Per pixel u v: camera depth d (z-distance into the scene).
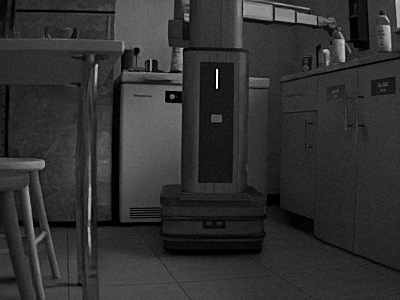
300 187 2.708
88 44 1.003
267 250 2.290
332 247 2.334
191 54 2.101
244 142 2.134
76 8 2.665
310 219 2.726
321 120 2.480
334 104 2.352
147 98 2.811
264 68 3.755
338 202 2.309
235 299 1.577
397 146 1.862
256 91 2.989
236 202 2.132
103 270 1.887
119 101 2.827
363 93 2.101
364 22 2.798
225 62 2.101
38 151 2.641
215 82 2.102
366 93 2.078
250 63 3.722
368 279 1.764
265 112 3.010
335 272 1.884
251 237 2.139
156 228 2.807
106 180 2.751
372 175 2.034
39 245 2.252
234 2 2.120
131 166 2.800
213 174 2.115
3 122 2.890
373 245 2.007
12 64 1.169
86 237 1.066
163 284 1.734
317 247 2.341
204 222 2.140
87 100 1.056
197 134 2.108
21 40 0.963
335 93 2.339
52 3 2.626
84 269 1.070
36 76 1.442
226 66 2.102
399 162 1.848
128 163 2.795
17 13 2.573
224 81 2.103
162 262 2.047
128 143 2.791
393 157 1.888
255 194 2.251
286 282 1.766
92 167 1.066
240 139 2.122
